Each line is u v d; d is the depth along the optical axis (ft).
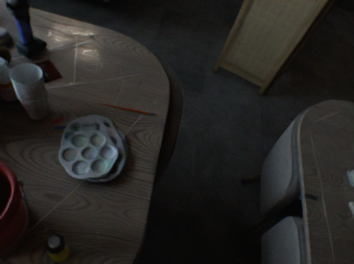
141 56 3.605
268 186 3.899
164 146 3.148
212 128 6.426
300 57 8.781
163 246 4.772
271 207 3.745
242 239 5.154
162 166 3.295
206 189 5.545
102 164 2.599
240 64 7.031
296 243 2.867
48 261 2.141
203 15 8.830
